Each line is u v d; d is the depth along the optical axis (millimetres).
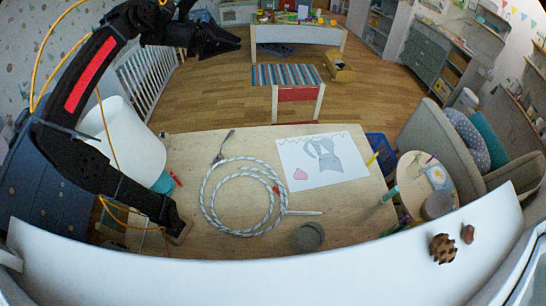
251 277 157
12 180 265
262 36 1751
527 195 329
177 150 651
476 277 120
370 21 2385
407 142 988
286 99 928
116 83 959
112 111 359
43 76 569
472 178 513
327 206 542
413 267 152
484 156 608
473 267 131
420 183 603
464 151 579
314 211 524
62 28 590
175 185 571
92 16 896
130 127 322
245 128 712
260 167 616
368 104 1648
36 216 404
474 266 131
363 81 1898
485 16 740
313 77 1857
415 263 154
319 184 583
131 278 142
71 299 101
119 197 246
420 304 124
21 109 415
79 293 111
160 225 423
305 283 154
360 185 580
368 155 650
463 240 153
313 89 895
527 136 567
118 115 286
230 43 306
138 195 295
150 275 148
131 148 331
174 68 1971
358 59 2260
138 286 139
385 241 173
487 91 1223
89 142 251
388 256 163
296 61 2074
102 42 148
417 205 551
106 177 215
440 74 1617
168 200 400
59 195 611
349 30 3185
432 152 777
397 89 1882
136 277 144
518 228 135
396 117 1569
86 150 161
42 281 93
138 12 177
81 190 817
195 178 588
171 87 1785
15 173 289
